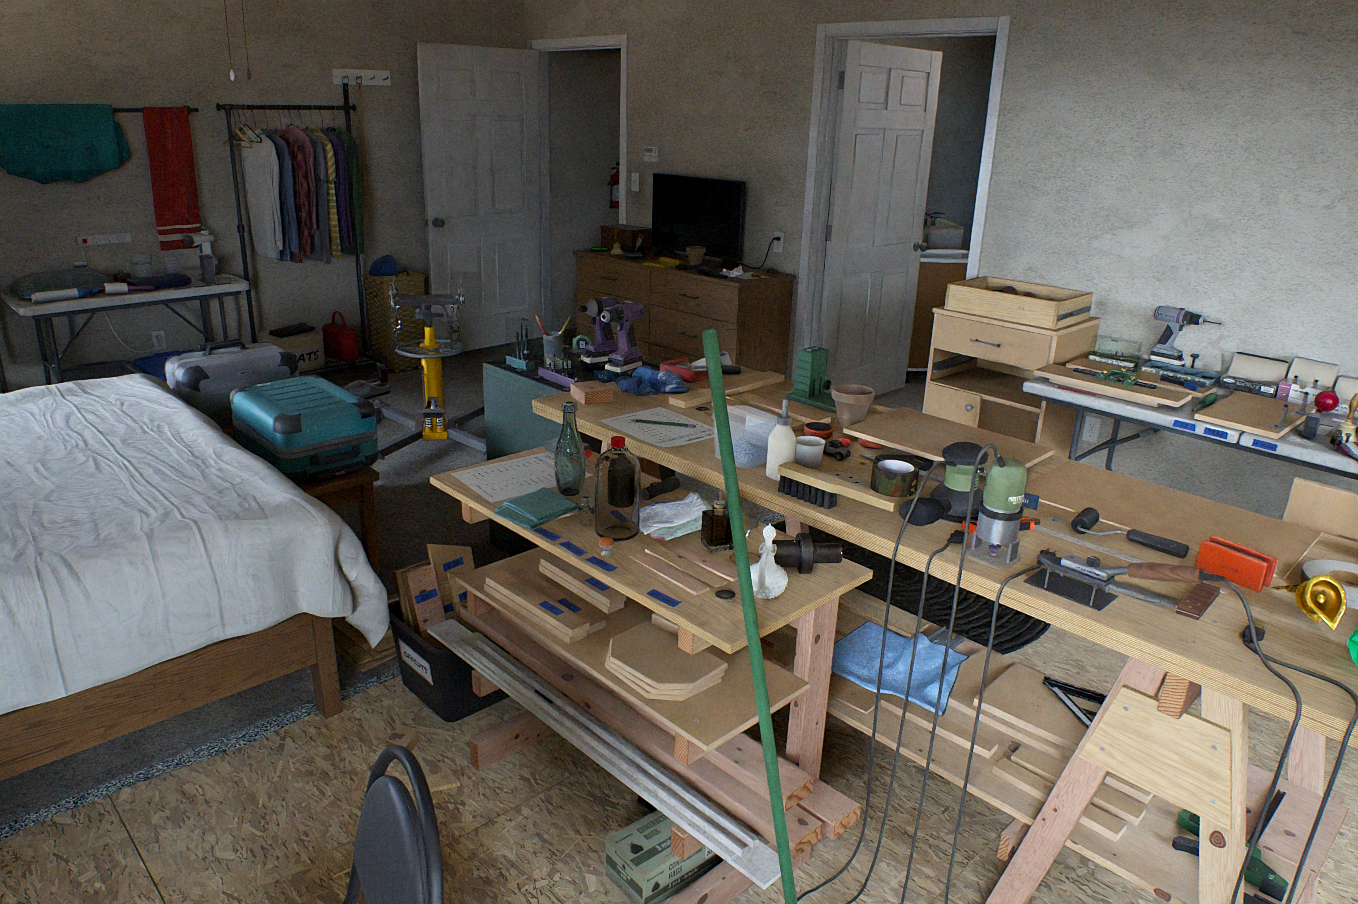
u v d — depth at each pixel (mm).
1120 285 3845
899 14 4296
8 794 2264
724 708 1826
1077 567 1622
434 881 1117
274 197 4998
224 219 5333
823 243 5038
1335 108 3153
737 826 1811
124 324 5113
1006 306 3785
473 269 6400
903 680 2315
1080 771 1707
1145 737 1586
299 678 2794
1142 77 3596
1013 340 3762
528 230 6642
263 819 2231
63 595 1980
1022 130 4000
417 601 2684
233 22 5068
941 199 7180
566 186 6949
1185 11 3428
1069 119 3842
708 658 1924
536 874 2101
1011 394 3950
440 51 5780
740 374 2965
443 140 5971
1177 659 1462
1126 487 2122
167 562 2122
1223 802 1507
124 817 2213
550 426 2966
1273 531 1907
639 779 1951
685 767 1980
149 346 5237
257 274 5553
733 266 5288
